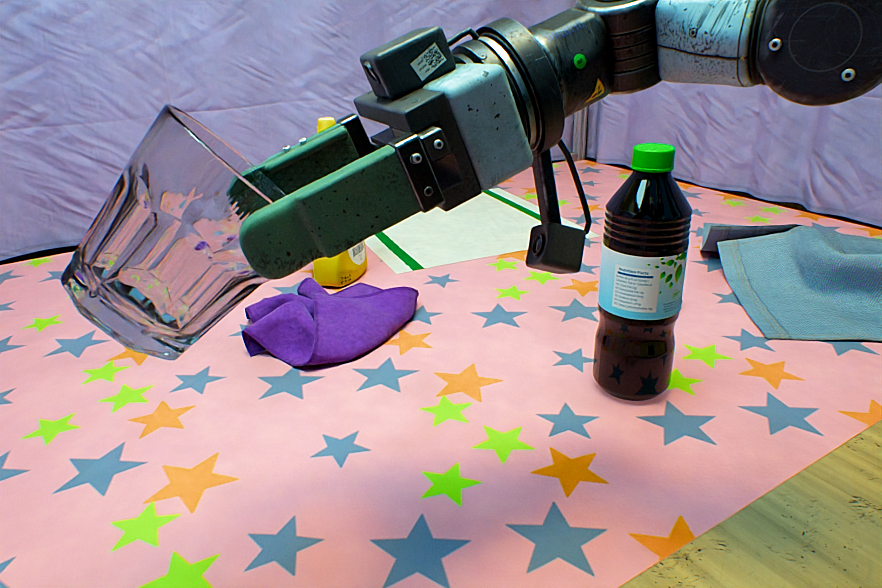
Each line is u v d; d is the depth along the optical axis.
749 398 0.518
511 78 0.296
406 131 0.274
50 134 0.871
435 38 0.289
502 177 0.288
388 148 0.260
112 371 0.591
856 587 0.333
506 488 0.430
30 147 0.869
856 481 0.407
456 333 0.640
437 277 0.777
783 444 0.462
